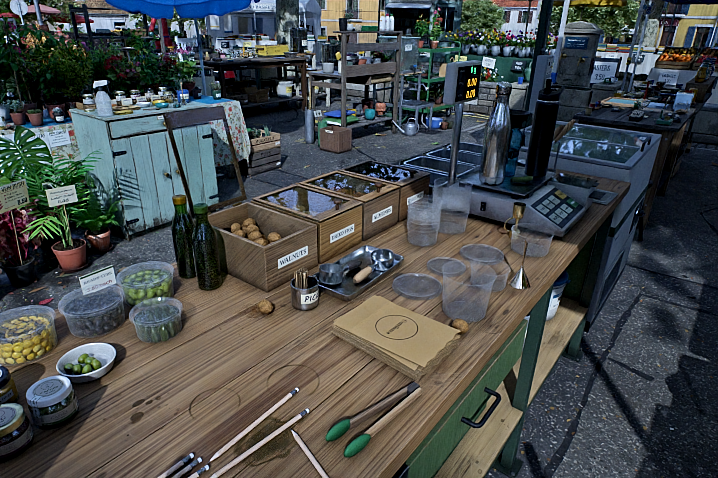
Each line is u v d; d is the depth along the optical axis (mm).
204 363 886
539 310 1437
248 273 1138
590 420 1937
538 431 1879
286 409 786
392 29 6167
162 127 3317
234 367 878
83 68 3636
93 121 3113
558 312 2146
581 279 2201
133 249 3255
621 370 2223
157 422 755
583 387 2113
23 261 2773
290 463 691
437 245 1378
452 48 7475
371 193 1397
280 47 7940
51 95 3677
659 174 3579
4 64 3259
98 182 3357
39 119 3231
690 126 5639
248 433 739
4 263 2747
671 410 1997
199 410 780
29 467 674
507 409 1600
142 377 848
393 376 865
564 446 1814
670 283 2991
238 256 1141
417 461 819
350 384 844
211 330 979
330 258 1280
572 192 1595
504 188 1517
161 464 684
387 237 1419
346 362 898
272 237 1201
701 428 1910
